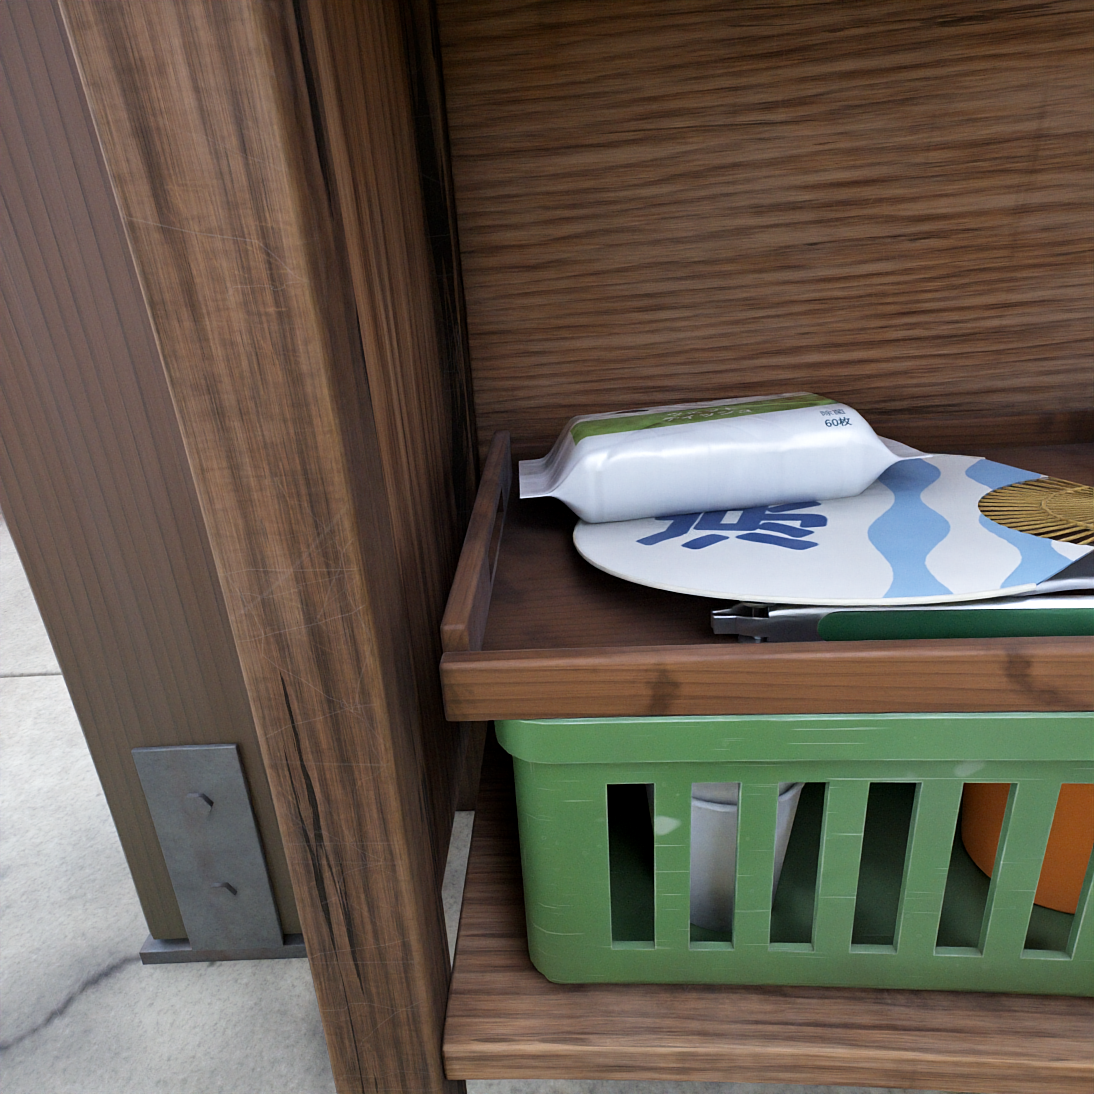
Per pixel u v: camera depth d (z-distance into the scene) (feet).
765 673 0.927
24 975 1.829
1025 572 0.977
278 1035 1.651
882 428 1.665
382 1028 1.107
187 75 0.644
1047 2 1.443
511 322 1.686
